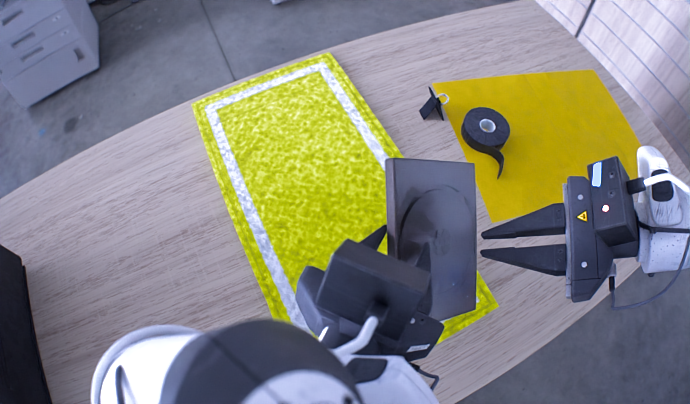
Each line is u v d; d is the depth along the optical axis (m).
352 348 0.223
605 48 1.808
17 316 0.472
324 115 0.703
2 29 1.445
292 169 0.652
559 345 1.398
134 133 0.694
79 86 2.041
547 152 0.679
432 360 0.520
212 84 2.000
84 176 0.651
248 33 2.187
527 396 1.310
